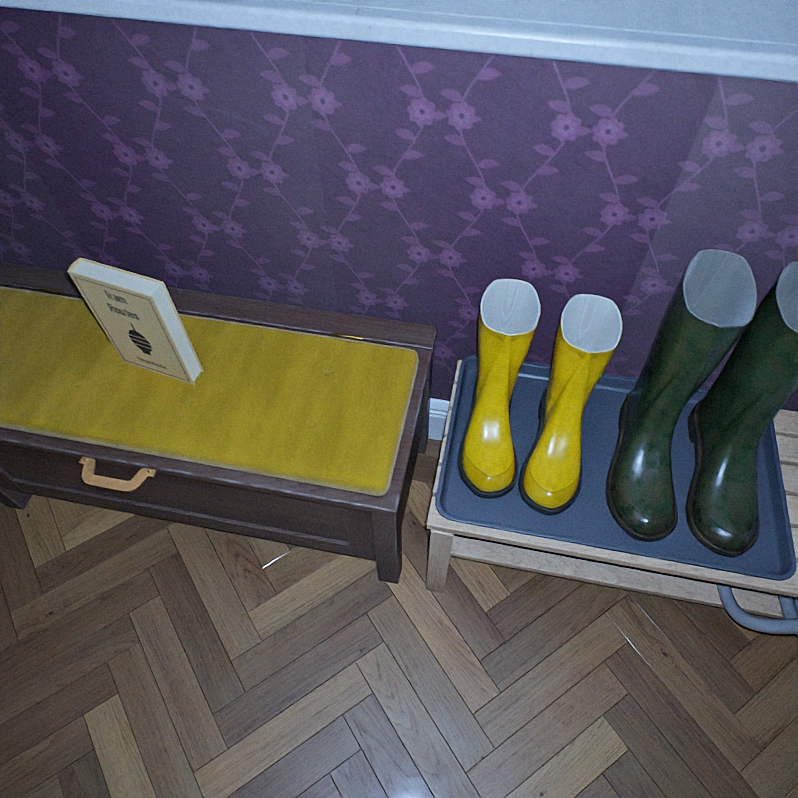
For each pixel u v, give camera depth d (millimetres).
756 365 909
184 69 878
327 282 1179
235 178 1019
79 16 845
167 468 1015
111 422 1017
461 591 1325
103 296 930
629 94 785
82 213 1158
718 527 989
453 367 1316
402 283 1141
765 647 1257
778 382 893
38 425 1021
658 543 1026
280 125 922
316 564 1360
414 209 999
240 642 1267
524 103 821
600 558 1021
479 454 1062
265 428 1009
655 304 1061
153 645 1265
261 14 762
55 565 1361
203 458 991
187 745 1162
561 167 887
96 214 1153
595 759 1146
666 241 953
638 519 1000
